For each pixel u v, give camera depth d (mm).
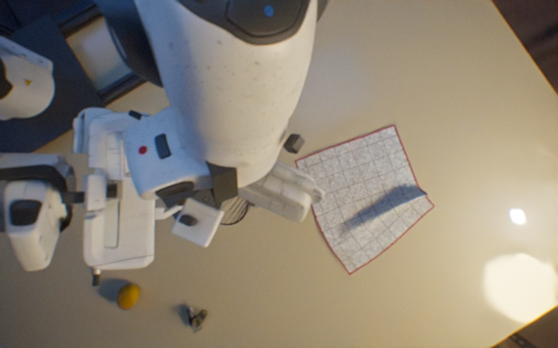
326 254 749
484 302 740
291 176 288
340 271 746
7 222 277
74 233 754
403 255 748
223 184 226
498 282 743
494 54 782
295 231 753
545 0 1548
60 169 337
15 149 732
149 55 171
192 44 121
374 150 763
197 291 743
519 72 779
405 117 772
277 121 180
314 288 743
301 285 744
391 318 738
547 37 1534
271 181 299
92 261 341
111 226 359
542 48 1531
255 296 742
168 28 122
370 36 787
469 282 743
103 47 786
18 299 743
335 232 750
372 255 746
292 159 765
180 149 230
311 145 767
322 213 753
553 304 739
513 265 746
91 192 291
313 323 738
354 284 744
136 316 740
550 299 740
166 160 228
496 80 778
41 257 298
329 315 739
